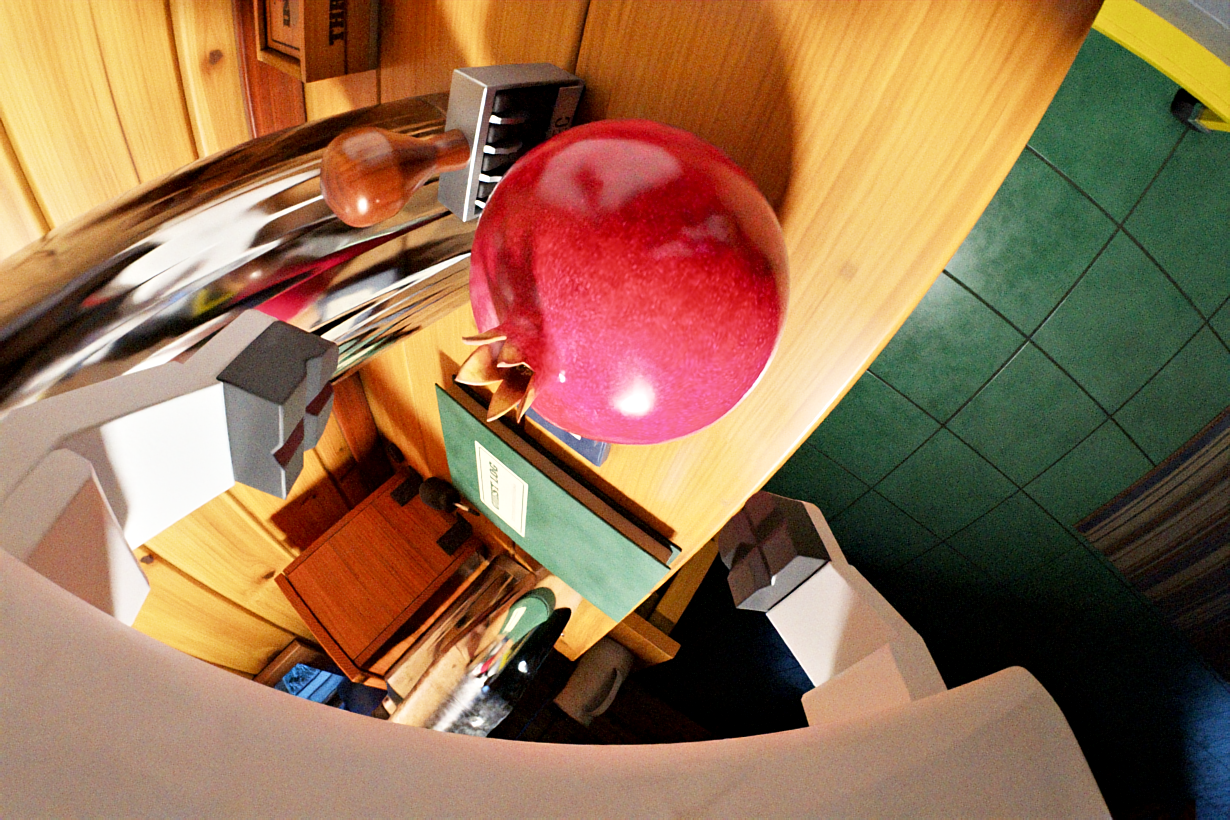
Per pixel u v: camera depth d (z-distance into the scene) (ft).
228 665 1.614
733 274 0.288
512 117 0.403
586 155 0.284
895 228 0.369
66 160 0.403
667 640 2.748
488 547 1.834
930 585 3.964
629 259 0.271
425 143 0.361
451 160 0.390
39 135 0.323
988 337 2.534
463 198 0.445
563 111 0.447
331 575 1.531
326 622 1.402
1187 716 2.071
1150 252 1.505
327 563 1.556
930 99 0.285
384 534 1.724
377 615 1.495
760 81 0.363
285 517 1.670
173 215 0.281
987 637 3.786
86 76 0.355
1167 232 1.372
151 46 0.445
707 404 0.337
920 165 0.323
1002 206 2.063
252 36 0.604
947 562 3.686
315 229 0.393
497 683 1.124
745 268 0.292
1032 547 2.984
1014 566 3.192
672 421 0.342
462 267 0.593
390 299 0.506
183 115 0.608
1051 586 2.988
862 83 0.312
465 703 1.054
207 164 0.323
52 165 0.378
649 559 0.873
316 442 0.186
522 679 1.190
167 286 0.275
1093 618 2.760
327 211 0.402
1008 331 2.416
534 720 11.118
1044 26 0.188
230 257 0.323
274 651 1.984
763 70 0.355
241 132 0.769
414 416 1.455
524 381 0.345
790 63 0.337
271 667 1.955
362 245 0.442
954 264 2.457
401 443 1.768
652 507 0.878
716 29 0.353
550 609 1.343
